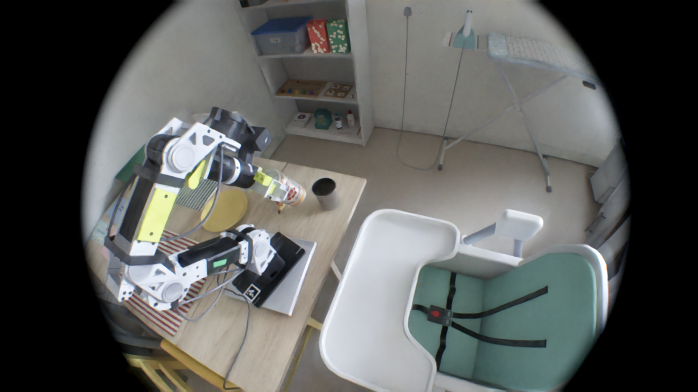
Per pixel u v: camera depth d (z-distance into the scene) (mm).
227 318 664
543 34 1177
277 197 533
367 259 717
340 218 814
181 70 1211
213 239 528
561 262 480
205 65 1344
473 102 1718
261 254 599
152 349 1290
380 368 555
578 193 1575
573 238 1399
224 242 533
